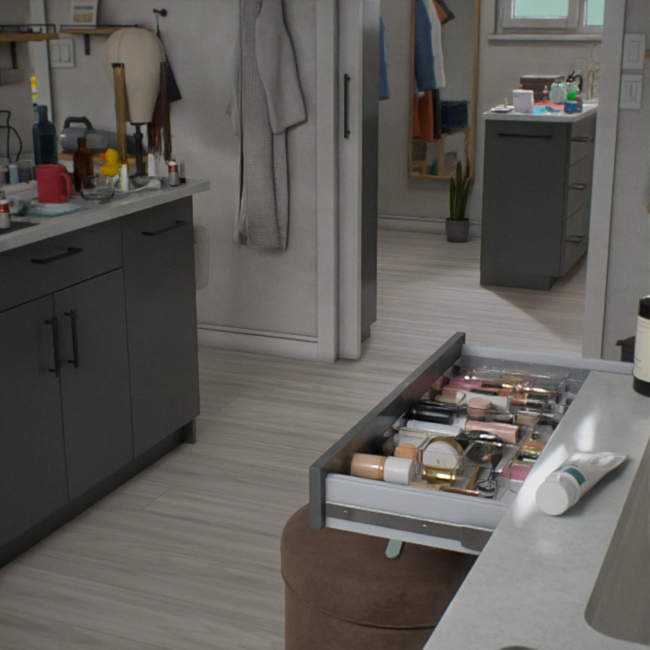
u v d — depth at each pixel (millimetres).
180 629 2523
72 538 2961
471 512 1550
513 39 6492
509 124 5422
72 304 2864
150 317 3229
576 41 6374
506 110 5417
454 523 1563
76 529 3012
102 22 4455
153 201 3131
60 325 2825
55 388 2834
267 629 2522
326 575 1879
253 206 4180
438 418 1944
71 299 2858
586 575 908
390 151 6985
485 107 6678
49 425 2826
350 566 1888
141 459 3382
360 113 4192
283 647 2450
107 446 3088
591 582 897
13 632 2512
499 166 5495
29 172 3167
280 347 4504
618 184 3825
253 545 2919
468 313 5158
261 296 4492
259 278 4474
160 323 3286
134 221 3096
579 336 4789
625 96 3736
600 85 3751
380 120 6959
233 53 4265
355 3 4067
